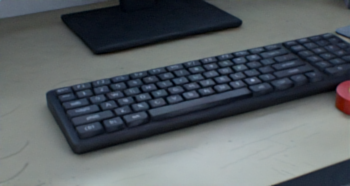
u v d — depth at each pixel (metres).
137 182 0.553
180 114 0.648
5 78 0.785
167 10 0.997
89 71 0.799
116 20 0.954
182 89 0.689
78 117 0.632
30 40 0.918
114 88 0.691
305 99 0.704
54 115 0.666
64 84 0.762
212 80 0.721
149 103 0.662
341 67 0.740
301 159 0.582
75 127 0.619
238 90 0.686
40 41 0.913
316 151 0.595
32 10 1.051
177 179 0.556
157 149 0.607
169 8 1.007
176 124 0.637
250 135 0.629
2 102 0.718
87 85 0.699
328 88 0.717
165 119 0.639
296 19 0.978
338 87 0.687
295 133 0.630
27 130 0.651
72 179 0.560
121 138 0.613
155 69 0.737
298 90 0.699
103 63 0.824
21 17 1.026
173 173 0.565
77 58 0.844
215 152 0.599
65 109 0.649
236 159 0.585
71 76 0.785
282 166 0.572
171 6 1.017
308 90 0.703
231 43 0.883
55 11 1.054
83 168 0.578
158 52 0.857
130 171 0.570
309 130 0.635
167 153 0.599
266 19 0.982
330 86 0.717
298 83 0.708
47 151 0.609
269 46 0.800
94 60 0.835
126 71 0.796
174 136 0.631
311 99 0.704
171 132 0.639
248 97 0.682
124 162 0.586
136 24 0.933
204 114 0.650
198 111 0.654
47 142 0.626
